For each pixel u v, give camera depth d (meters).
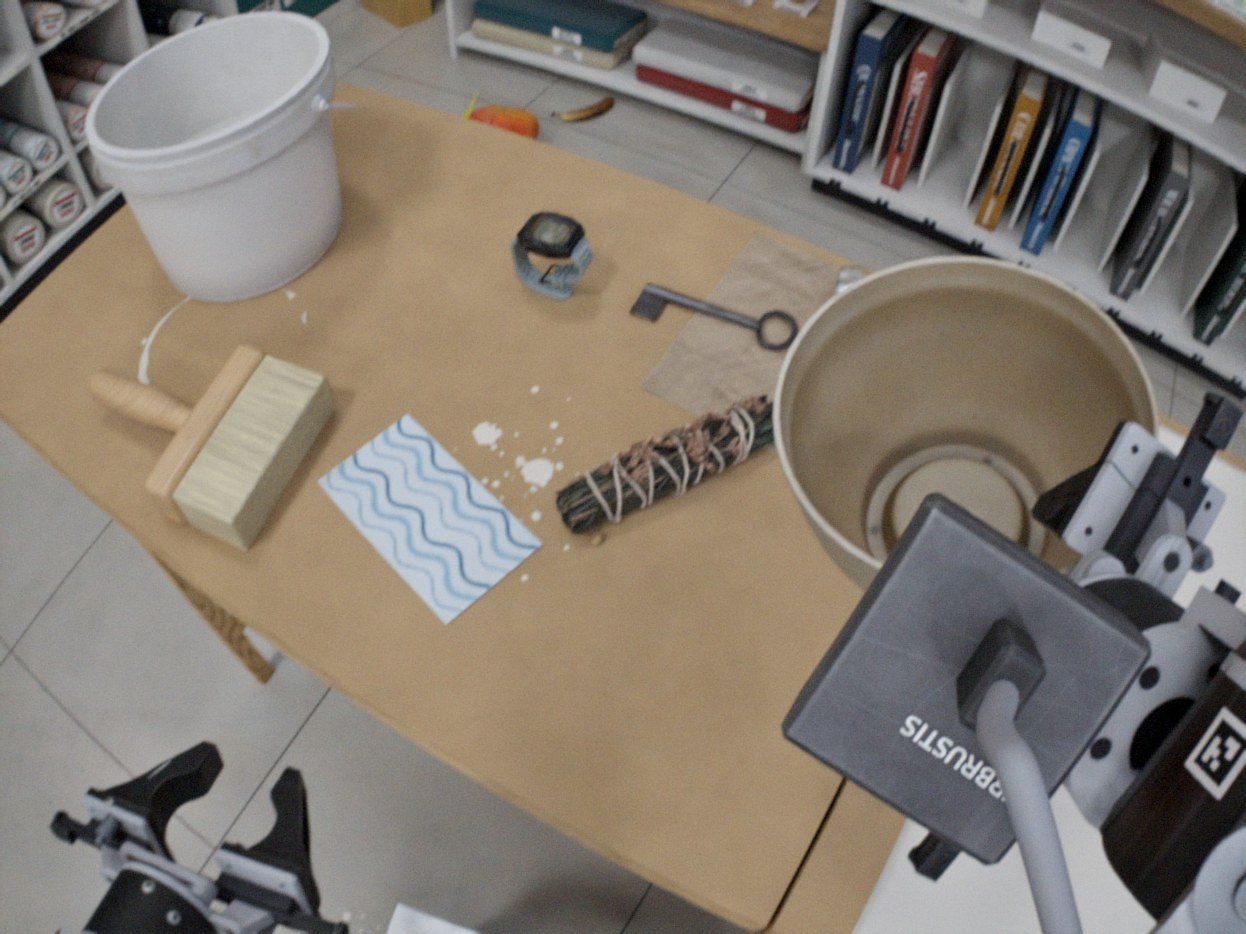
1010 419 0.418
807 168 2.003
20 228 1.713
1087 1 1.625
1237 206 1.668
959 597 0.119
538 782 0.545
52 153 1.698
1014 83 1.905
